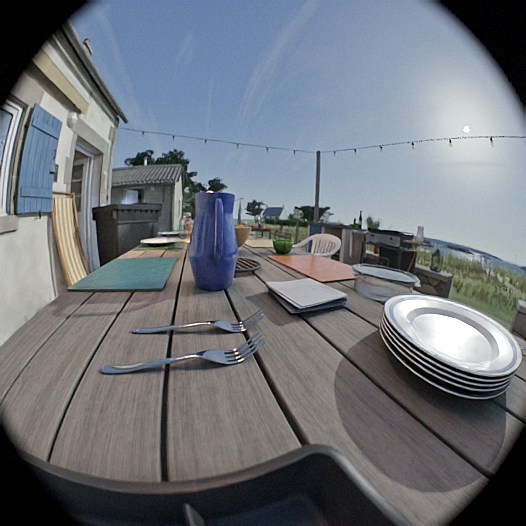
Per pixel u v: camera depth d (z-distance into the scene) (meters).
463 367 0.101
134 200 6.820
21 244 0.814
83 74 1.031
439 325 0.211
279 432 0.123
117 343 0.198
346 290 0.465
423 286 2.225
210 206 0.378
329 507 0.053
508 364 0.070
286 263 0.704
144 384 0.150
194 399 0.148
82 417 0.086
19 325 0.715
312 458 0.067
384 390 0.159
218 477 0.054
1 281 0.520
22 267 0.838
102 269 0.479
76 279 1.704
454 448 0.062
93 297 0.307
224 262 0.399
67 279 1.499
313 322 0.306
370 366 0.195
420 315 0.249
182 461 0.089
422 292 2.252
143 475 0.068
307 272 0.594
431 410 0.112
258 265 0.593
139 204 2.661
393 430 0.107
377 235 2.494
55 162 1.190
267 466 0.061
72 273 1.646
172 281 0.457
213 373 0.185
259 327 0.286
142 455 0.083
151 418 0.117
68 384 0.108
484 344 0.136
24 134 0.511
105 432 0.086
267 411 0.144
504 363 0.076
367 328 0.283
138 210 2.521
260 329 0.280
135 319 0.264
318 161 4.378
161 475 0.075
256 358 0.230
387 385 0.161
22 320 0.774
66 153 1.372
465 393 0.094
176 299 0.383
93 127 1.864
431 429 0.094
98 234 2.181
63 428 0.065
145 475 0.069
